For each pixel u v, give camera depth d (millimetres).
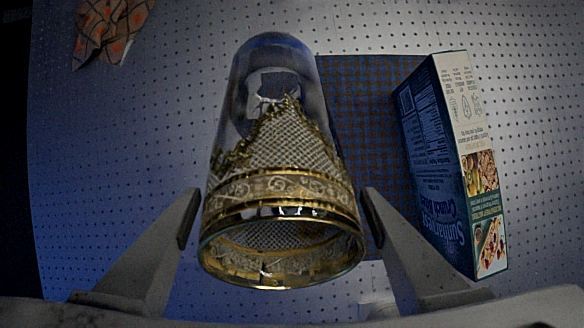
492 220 342
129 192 570
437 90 366
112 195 572
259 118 133
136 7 576
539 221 528
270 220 98
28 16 1457
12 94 1444
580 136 532
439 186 423
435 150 414
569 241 525
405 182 547
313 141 127
